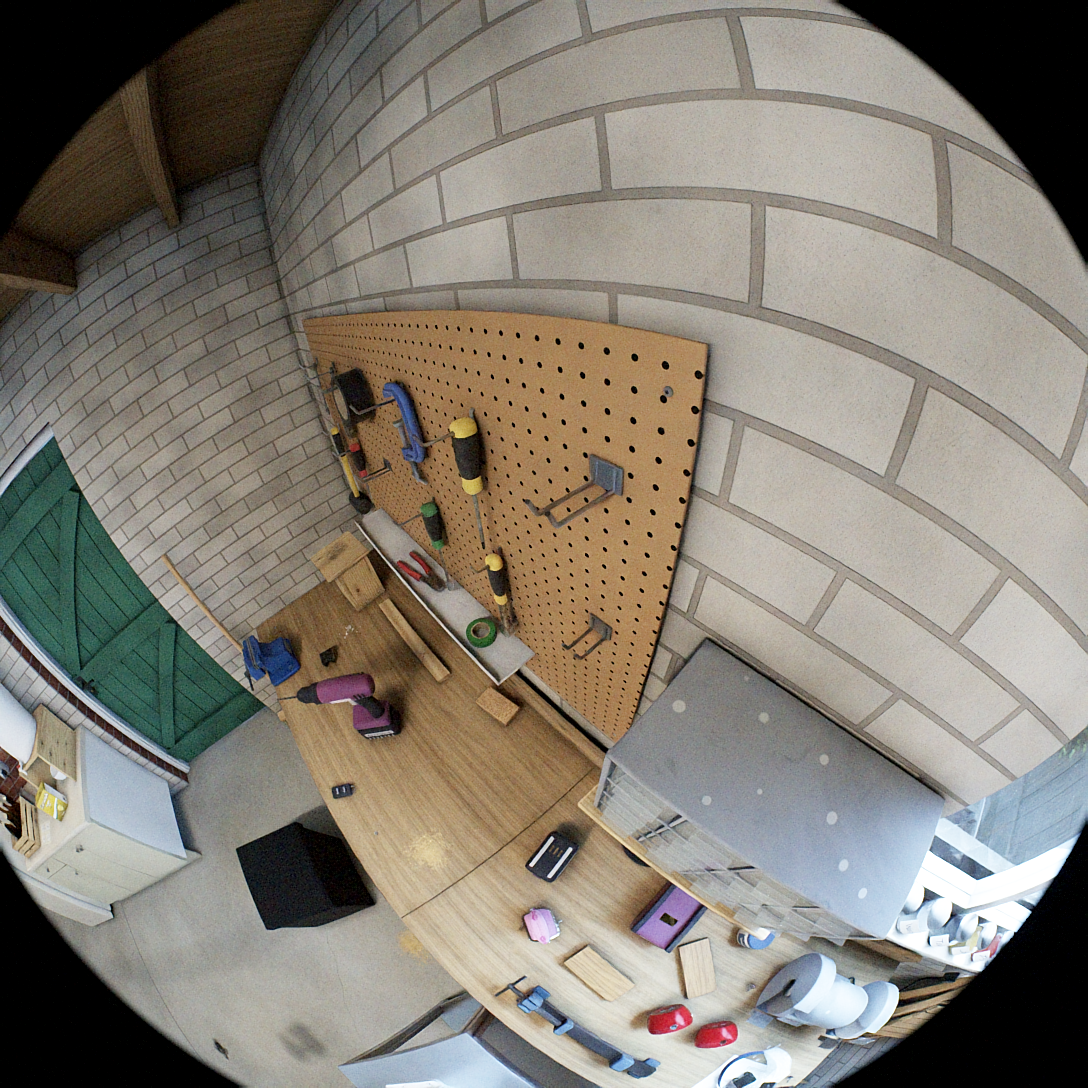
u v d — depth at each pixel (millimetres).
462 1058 262
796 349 178
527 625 705
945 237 64
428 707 1029
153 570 1071
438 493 697
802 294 155
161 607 1226
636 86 118
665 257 204
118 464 818
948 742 167
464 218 303
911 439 144
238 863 1153
